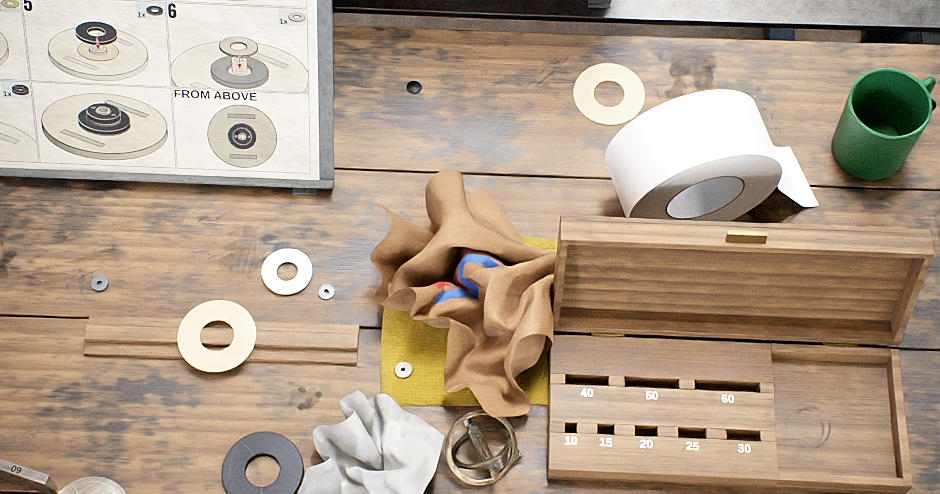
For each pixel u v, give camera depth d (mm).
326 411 1560
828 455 1542
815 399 1566
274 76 1602
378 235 1643
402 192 1665
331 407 1561
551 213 1658
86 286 1612
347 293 1614
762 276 1532
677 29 2737
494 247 1567
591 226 1475
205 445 1543
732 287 1546
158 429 1549
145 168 1652
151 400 1561
